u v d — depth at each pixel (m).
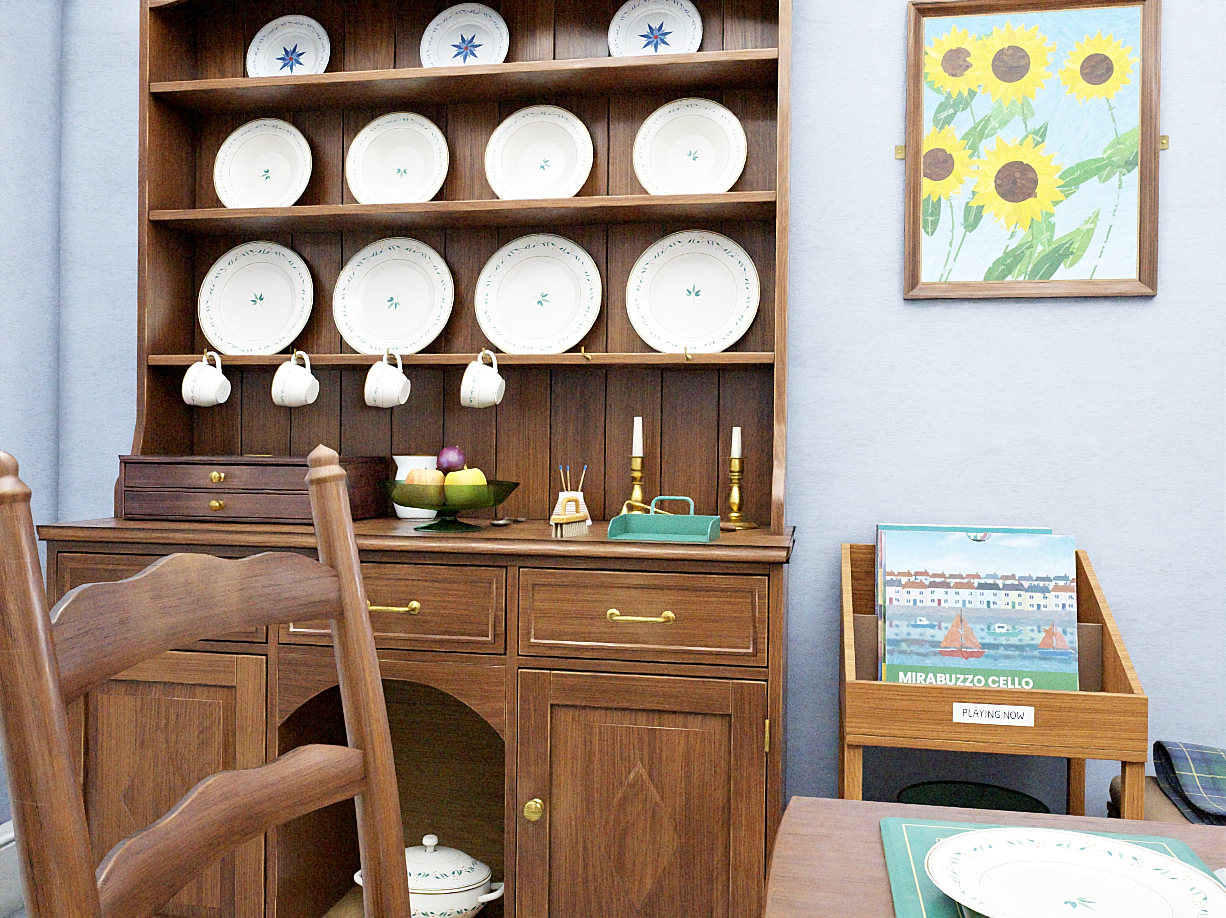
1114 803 1.928
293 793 0.803
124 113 2.443
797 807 0.842
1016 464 2.094
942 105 2.111
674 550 1.736
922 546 1.907
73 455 2.473
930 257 2.117
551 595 1.784
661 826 1.753
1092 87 2.060
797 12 2.165
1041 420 2.085
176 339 2.307
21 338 2.358
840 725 2.093
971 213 2.102
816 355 2.163
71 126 2.468
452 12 2.242
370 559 1.845
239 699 1.889
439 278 2.240
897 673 1.879
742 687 1.727
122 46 2.443
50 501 2.455
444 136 2.261
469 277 2.253
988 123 2.095
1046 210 2.077
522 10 2.228
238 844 0.738
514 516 2.238
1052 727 1.670
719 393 2.166
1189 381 2.036
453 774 2.268
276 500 2.019
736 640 1.729
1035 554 1.871
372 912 0.878
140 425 2.202
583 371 2.209
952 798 2.020
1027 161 2.082
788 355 2.090
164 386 2.266
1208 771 1.796
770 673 1.721
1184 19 2.033
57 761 0.553
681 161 2.152
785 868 0.720
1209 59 2.026
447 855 2.028
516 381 2.235
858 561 2.107
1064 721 1.667
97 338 2.459
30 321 2.385
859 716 1.724
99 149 2.455
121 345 2.448
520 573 1.794
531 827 1.793
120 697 1.934
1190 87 2.032
